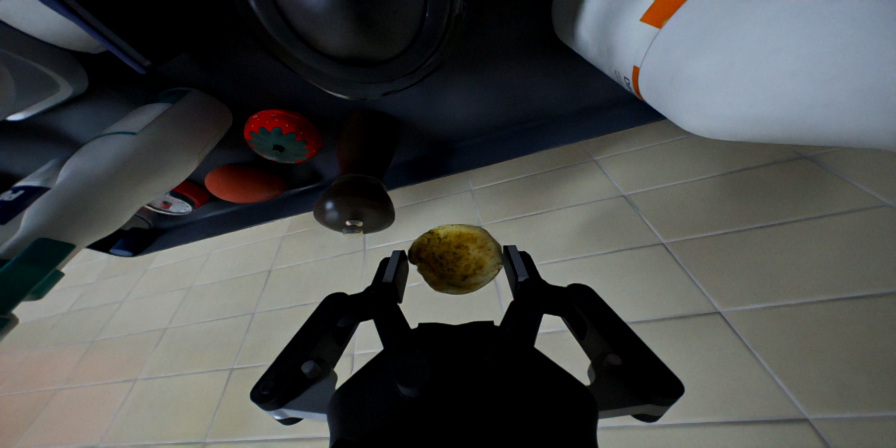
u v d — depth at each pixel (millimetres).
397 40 132
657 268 352
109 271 826
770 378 261
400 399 91
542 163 538
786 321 282
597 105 302
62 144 301
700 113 118
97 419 483
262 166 348
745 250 334
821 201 342
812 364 257
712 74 105
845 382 244
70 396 541
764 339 278
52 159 317
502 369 91
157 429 433
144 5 181
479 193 541
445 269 180
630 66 144
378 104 284
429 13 127
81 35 170
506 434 80
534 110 303
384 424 85
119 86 251
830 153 375
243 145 318
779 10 89
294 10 119
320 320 125
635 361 97
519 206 488
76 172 184
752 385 261
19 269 133
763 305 297
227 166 314
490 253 177
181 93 242
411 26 129
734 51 98
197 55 234
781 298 295
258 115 241
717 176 407
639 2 134
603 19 158
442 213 538
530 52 250
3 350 731
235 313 543
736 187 387
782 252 321
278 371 103
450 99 285
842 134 91
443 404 89
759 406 251
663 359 294
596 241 401
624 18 142
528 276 144
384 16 120
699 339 295
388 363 104
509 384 86
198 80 252
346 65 145
